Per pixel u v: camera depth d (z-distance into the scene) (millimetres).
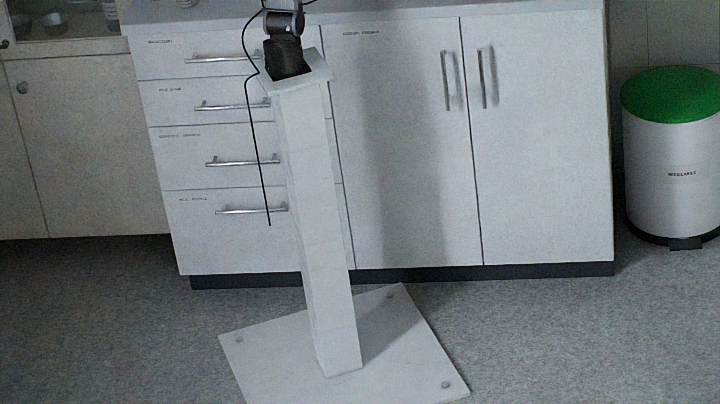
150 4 4328
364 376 4372
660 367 4278
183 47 4291
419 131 4352
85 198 4776
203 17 4228
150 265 4944
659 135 4522
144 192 4742
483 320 4531
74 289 4887
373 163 4422
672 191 4607
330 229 4155
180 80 4347
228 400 4377
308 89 3940
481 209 4465
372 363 4414
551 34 4156
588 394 4225
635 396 4197
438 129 4343
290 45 3889
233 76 4323
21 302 4865
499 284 4658
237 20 4203
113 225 4818
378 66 4259
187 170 4499
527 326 4486
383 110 4329
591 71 4200
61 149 4692
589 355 4353
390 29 4197
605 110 4258
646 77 4637
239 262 4650
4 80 4587
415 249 4560
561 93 4244
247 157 4455
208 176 4503
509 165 4380
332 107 4359
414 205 4481
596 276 4630
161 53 4308
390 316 4575
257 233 4589
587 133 4301
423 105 4308
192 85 4351
